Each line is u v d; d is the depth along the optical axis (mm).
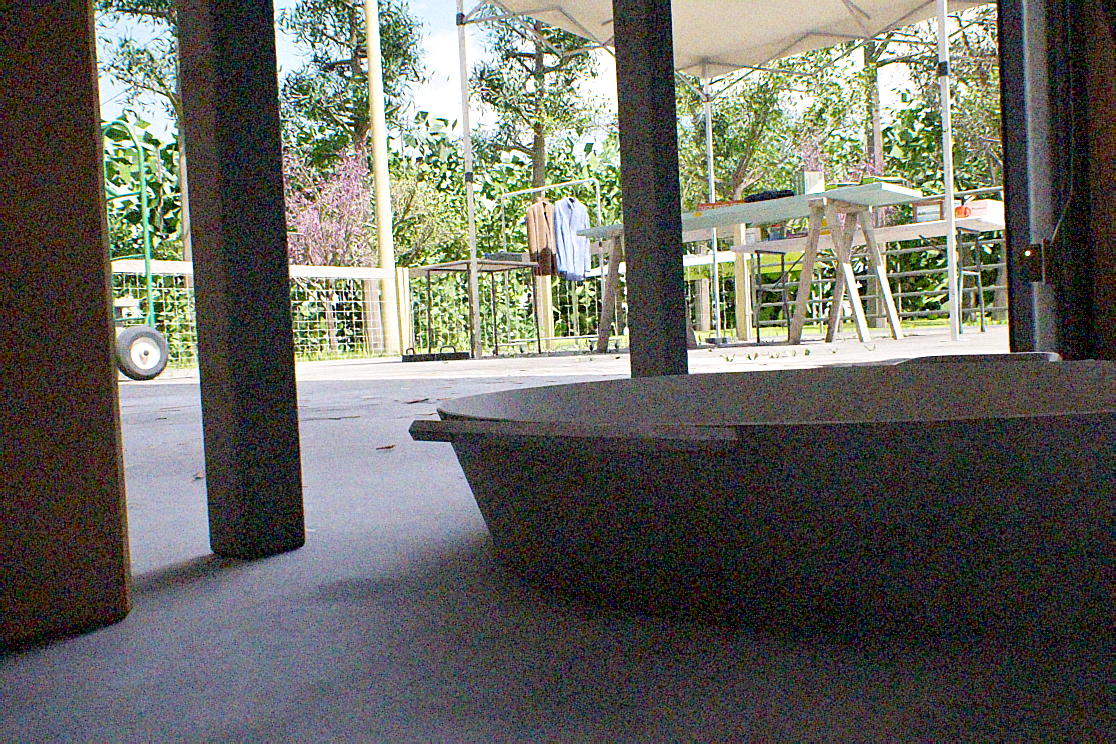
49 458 257
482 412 399
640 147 562
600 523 248
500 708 193
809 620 227
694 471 223
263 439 352
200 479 593
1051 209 1262
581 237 8325
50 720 199
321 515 437
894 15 6785
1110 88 1284
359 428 932
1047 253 1202
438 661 224
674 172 571
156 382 3768
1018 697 185
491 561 325
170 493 537
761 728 177
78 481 263
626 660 218
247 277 348
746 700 190
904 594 218
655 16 559
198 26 346
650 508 235
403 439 792
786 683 199
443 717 190
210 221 348
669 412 489
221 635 254
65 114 262
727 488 221
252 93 351
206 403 357
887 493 209
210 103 343
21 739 190
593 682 205
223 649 242
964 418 200
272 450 355
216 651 240
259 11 354
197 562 348
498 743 176
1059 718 174
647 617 251
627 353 5050
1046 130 1260
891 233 6144
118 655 241
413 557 338
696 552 233
